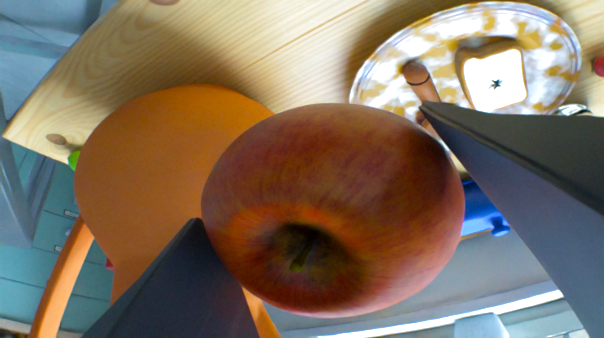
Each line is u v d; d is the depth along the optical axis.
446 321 0.705
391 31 0.237
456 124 0.062
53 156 0.333
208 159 0.188
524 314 0.757
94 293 1.154
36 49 0.818
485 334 0.620
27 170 1.172
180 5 0.206
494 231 0.414
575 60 0.240
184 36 0.228
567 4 0.212
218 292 0.086
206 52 0.242
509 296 0.567
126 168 0.183
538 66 0.258
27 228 0.534
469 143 0.058
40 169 0.640
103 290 1.189
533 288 0.549
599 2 0.206
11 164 0.396
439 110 0.071
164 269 0.077
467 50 0.242
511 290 0.572
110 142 0.192
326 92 0.287
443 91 0.287
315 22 0.227
